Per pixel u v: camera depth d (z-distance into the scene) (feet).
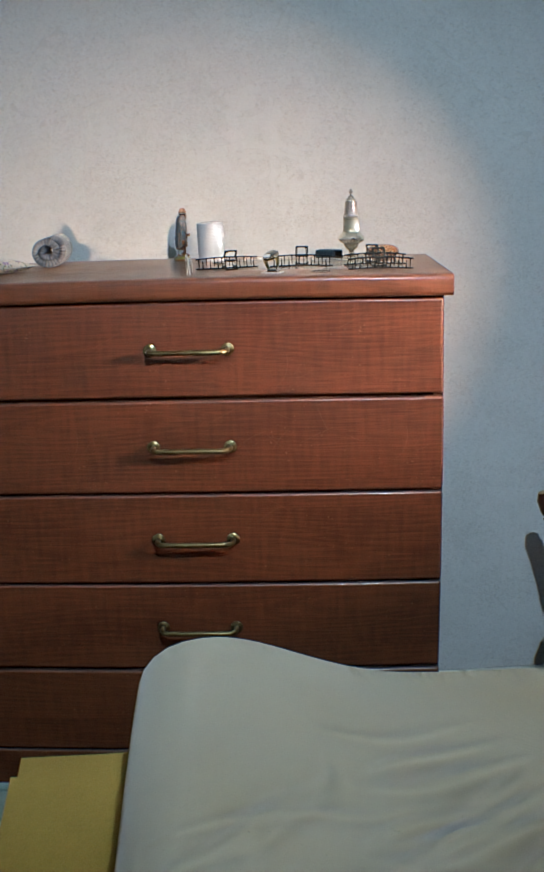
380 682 4.163
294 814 3.124
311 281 5.805
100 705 6.443
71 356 5.970
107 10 7.169
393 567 6.212
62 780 4.060
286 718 3.694
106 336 5.941
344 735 3.688
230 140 7.417
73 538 6.202
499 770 3.521
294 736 3.586
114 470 6.099
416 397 5.979
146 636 6.341
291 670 4.082
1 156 7.366
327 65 7.326
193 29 7.228
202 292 5.828
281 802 3.170
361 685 4.112
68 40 7.204
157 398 7.093
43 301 5.854
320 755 3.510
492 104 7.436
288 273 5.934
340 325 5.907
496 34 7.322
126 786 3.481
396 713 3.913
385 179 7.528
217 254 6.739
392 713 3.911
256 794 3.183
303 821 3.100
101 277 5.996
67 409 6.021
